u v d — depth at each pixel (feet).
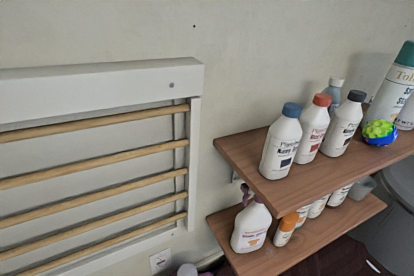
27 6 0.885
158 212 1.912
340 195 2.382
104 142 1.328
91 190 1.469
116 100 1.078
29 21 0.911
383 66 2.394
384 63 2.370
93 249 1.613
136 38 1.128
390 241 3.064
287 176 1.444
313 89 2.036
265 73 1.659
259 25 1.417
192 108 1.309
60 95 0.955
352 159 1.644
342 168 1.549
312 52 1.771
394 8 1.955
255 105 1.793
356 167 1.568
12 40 0.918
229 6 1.261
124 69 1.034
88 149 1.304
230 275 2.568
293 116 1.181
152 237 1.996
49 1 0.906
